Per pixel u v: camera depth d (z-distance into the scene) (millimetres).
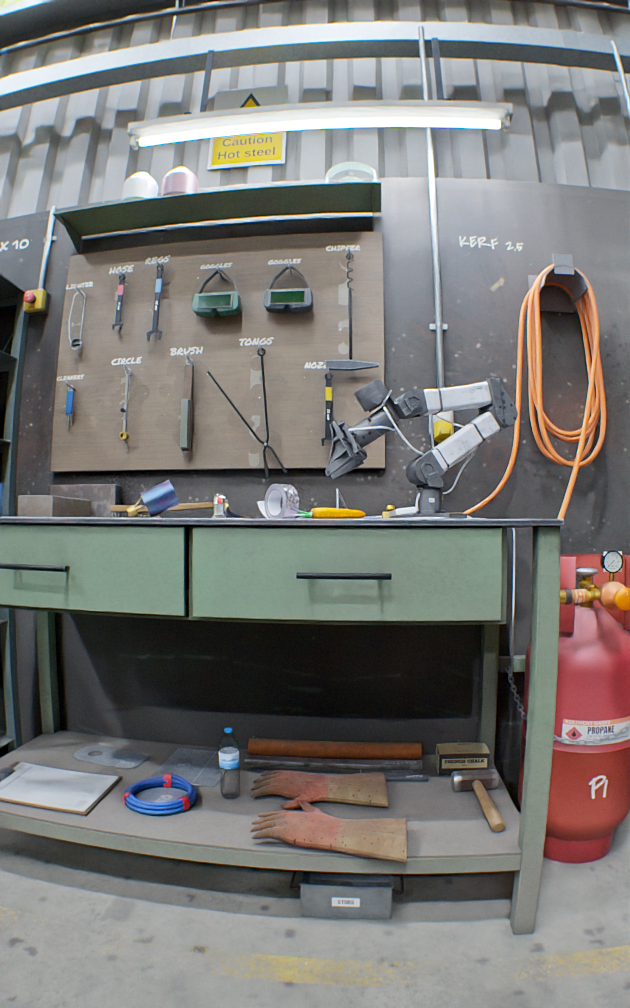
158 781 1303
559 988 816
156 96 2036
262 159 1931
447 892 1175
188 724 1650
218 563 1059
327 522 1042
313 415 1646
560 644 1311
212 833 1104
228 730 1294
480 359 1646
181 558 1064
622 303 1626
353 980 883
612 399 1615
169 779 1310
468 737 1595
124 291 1708
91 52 2033
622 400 1613
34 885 1099
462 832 1113
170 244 1706
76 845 1311
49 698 1629
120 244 1746
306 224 1705
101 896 1100
